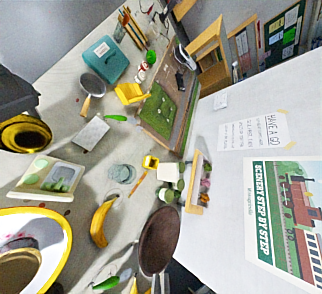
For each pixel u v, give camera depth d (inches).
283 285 12.40
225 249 16.90
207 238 19.04
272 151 18.62
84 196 12.58
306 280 11.63
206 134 29.80
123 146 16.58
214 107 30.92
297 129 17.78
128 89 17.62
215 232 18.69
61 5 36.63
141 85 20.07
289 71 22.86
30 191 6.95
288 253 13.08
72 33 38.31
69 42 37.49
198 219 21.38
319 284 11.10
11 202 8.97
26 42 30.33
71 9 38.61
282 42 94.02
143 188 18.71
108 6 48.93
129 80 18.24
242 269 14.89
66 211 11.36
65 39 36.74
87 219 12.63
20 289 7.34
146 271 14.82
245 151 21.40
